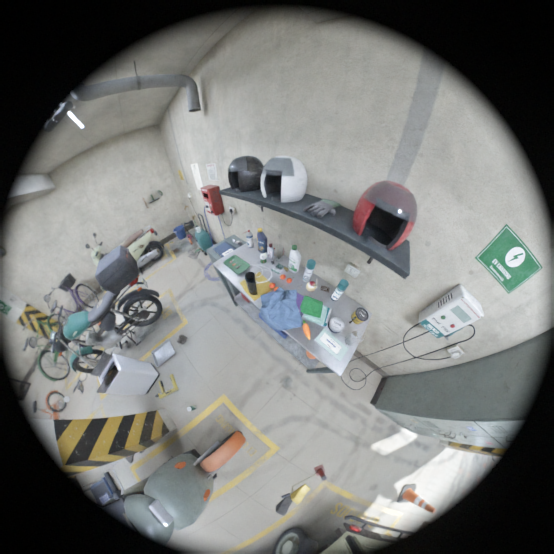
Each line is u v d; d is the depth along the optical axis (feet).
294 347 4.437
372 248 1.292
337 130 1.199
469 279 0.954
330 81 0.642
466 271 0.964
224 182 3.799
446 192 0.770
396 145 0.874
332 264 3.076
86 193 2.782
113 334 3.386
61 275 3.001
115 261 2.542
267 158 2.296
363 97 0.639
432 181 0.836
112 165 3.191
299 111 1.231
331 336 2.590
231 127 2.092
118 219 5.351
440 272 1.335
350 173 1.576
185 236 9.718
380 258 1.261
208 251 4.962
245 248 4.275
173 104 2.079
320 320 2.797
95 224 4.145
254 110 1.529
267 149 2.127
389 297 2.378
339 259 2.842
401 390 2.676
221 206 4.749
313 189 2.205
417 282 1.747
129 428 1.399
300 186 1.781
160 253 7.905
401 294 2.120
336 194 1.981
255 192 2.332
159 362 4.217
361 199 1.236
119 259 2.631
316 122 1.260
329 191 2.028
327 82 0.671
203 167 3.952
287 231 3.446
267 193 2.190
